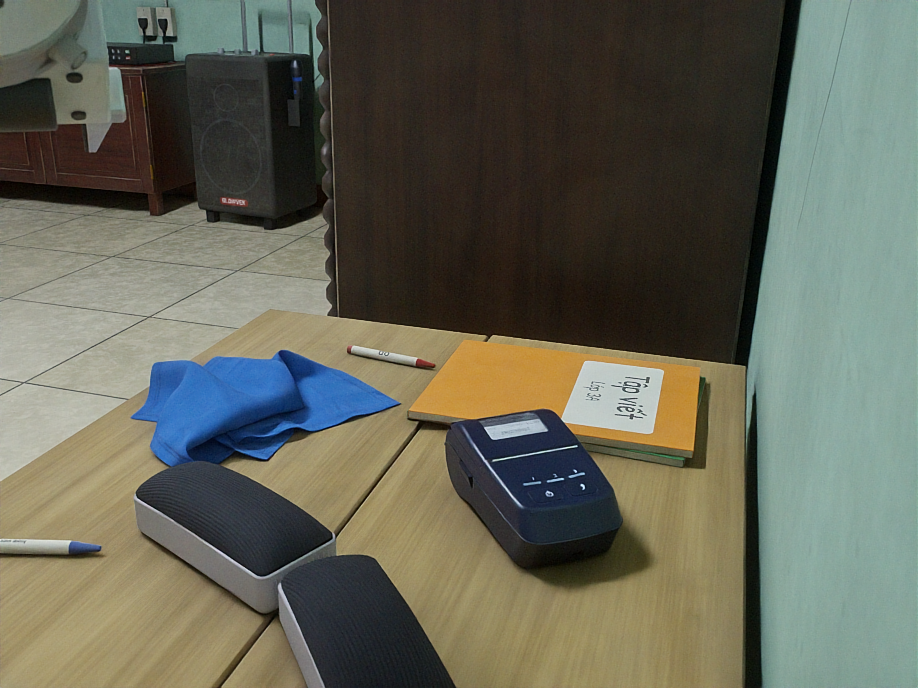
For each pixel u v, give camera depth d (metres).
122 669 0.449
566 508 0.522
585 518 0.524
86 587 0.510
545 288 1.056
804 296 0.501
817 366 0.407
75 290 2.794
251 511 0.505
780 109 1.022
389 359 0.828
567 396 0.731
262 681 0.442
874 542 0.241
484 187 1.035
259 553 0.484
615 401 0.724
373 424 0.711
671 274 1.006
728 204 0.961
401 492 0.612
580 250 1.027
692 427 0.682
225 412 0.659
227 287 2.849
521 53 0.970
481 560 0.540
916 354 0.221
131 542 0.553
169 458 0.642
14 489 0.609
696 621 0.490
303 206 3.679
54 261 3.089
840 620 0.275
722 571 0.533
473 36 0.979
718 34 0.906
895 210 0.271
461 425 0.590
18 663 0.452
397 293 1.116
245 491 0.524
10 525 0.568
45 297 2.725
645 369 0.788
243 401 0.675
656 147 0.963
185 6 3.819
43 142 3.742
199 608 0.495
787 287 0.622
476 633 0.478
